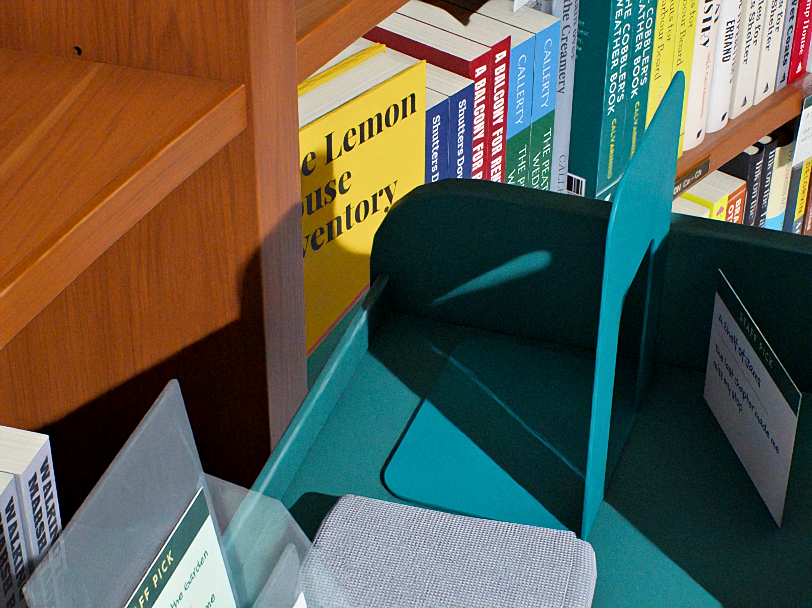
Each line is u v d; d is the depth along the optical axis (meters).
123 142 0.819
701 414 0.794
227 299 0.946
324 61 0.932
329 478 0.757
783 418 0.713
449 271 0.834
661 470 0.762
